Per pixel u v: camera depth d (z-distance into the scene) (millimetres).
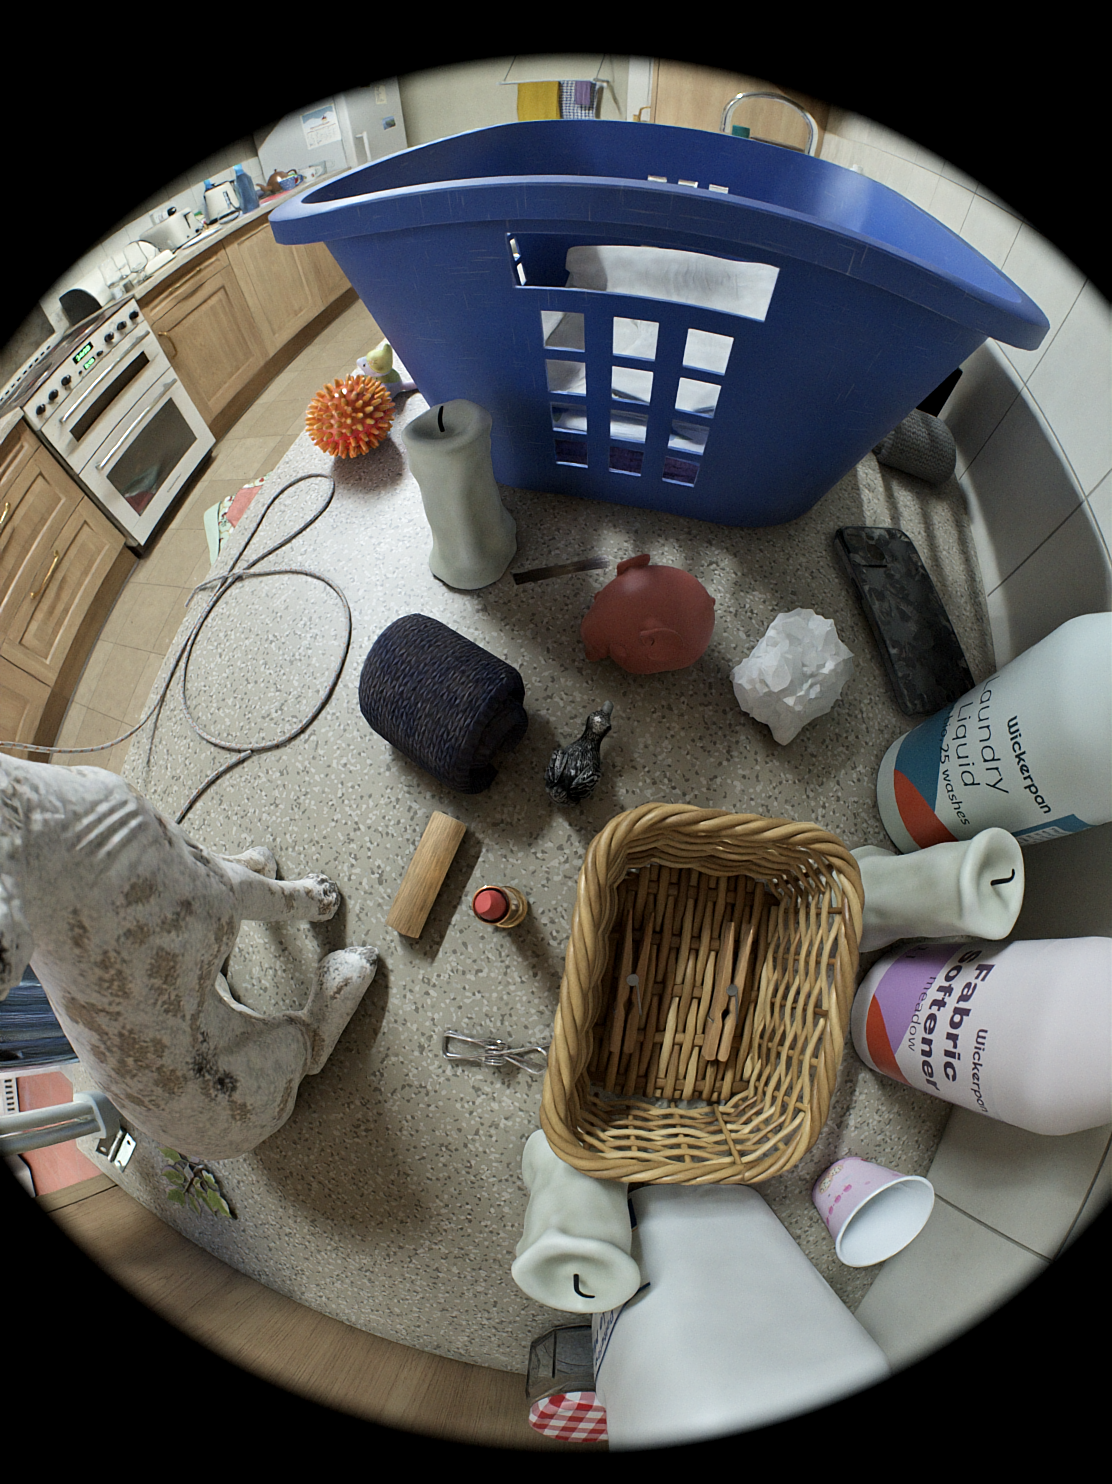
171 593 1411
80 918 97
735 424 236
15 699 992
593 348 204
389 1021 250
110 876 107
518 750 294
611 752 293
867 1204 198
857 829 280
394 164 170
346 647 311
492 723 252
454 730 242
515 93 1147
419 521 342
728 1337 87
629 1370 86
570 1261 127
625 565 264
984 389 305
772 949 254
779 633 264
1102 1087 76
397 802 285
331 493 351
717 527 341
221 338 1294
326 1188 214
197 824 279
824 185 261
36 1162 735
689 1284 123
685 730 297
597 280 373
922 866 195
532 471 322
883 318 136
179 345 1121
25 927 61
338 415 308
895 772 261
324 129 893
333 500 352
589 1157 173
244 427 1669
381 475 358
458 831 266
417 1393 124
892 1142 220
